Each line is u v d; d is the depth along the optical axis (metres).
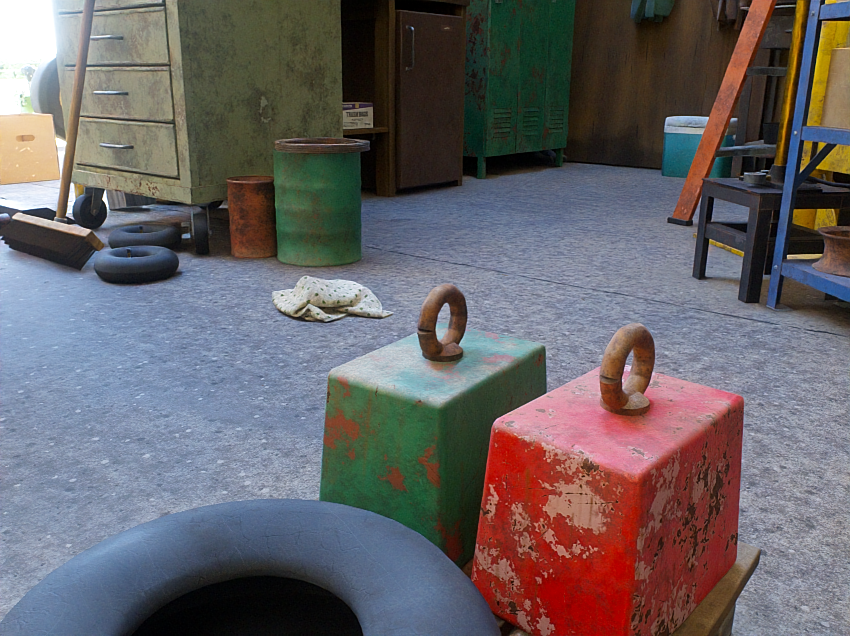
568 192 3.872
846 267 1.741
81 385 1.396
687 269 2.308
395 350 0.765
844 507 1.021
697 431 0.599
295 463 1.122
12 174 3.945
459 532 0.689
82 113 2.634
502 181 4.265
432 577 0.522
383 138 3.597
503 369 0.725
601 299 1.981
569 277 2.199
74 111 2.328
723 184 2.033
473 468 0.697
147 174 2.503
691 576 0.629
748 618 0.807
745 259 1.952
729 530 0.684
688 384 0.687
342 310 1.822
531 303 1.939
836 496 1.048
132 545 0.552
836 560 0.907
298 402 1.333
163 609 0.615
